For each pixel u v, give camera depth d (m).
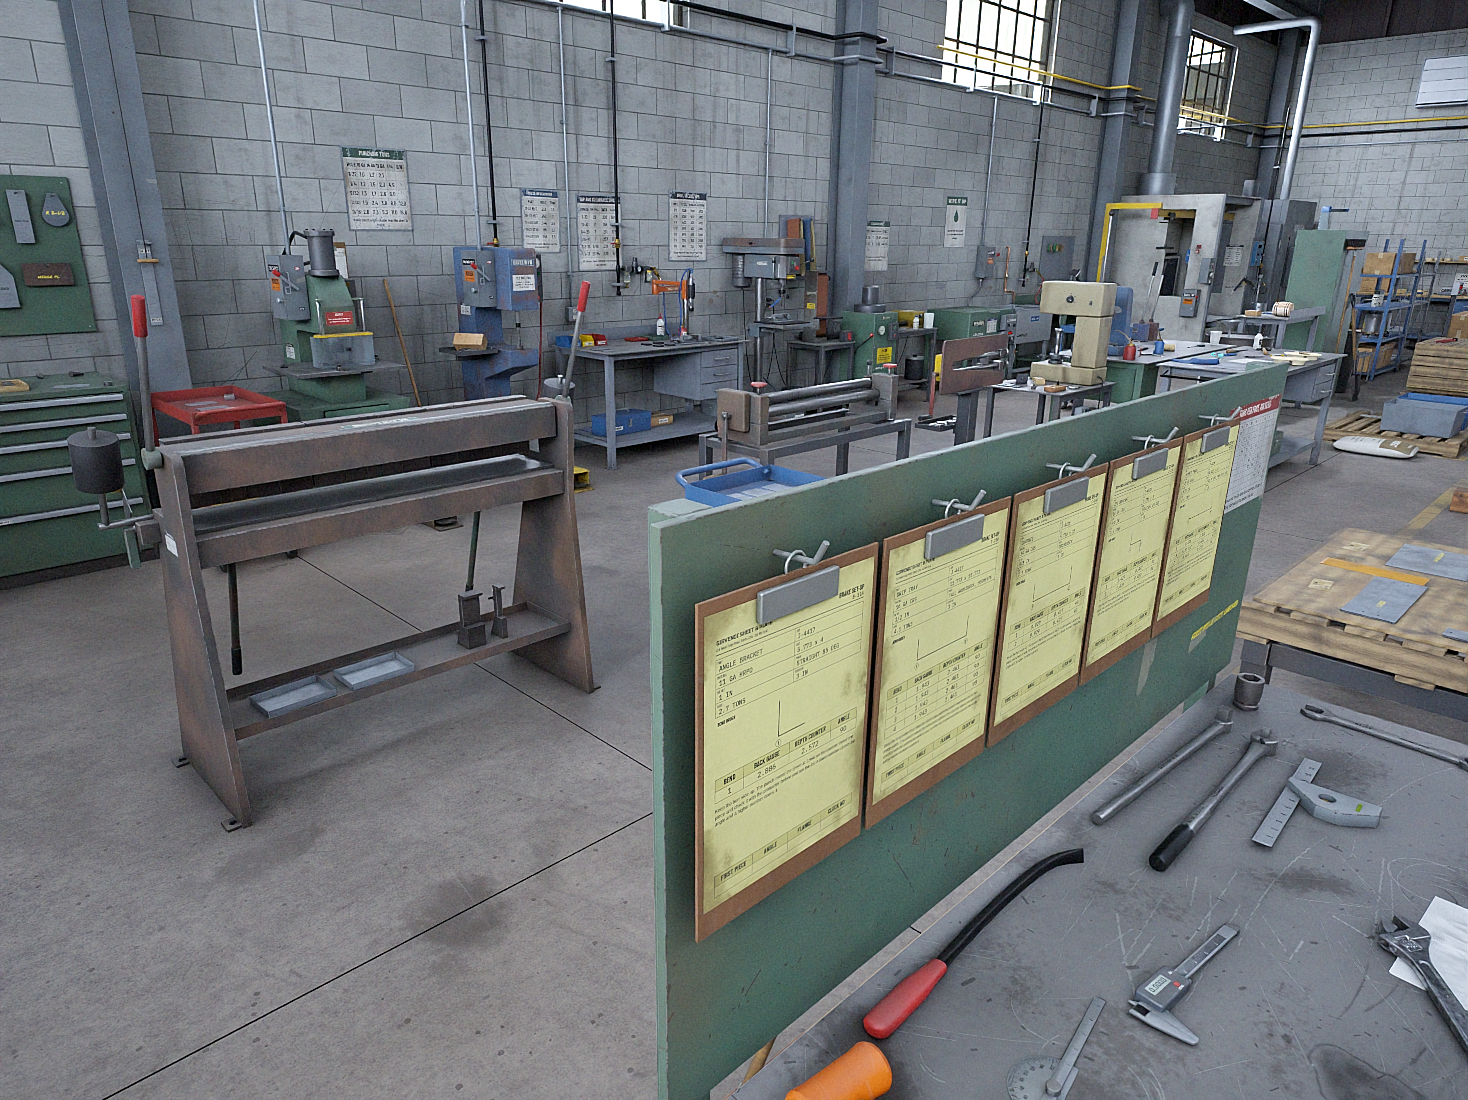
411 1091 2.002
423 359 6.838
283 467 2.818
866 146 9.199
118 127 5.016
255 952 2.381
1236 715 1.738
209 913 2.514
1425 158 15.666
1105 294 6.443
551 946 2.412
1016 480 1.090
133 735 3.388
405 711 3.579
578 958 2.373
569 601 3.681
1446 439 8.446
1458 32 15.037
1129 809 1.448
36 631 4.246
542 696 3.707
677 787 0.797
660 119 7.796
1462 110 15.205
